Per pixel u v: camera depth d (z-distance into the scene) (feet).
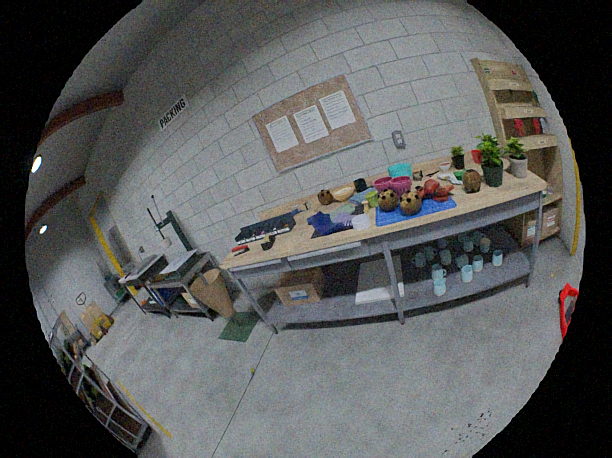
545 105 1.805
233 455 2.734
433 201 3.652
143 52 4.683
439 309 4.633
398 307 4.580
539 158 3.460
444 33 3.020
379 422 2.849
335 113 5.202
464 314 4.062
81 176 10.106
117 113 6.899
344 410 3.418
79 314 11.069
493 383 2.140
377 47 3.985
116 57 3.522
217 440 3.191
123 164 8.330
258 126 5.908
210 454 2.711
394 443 2.253
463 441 1.379
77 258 12.602
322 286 6.461
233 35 4.523
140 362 6.863
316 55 4.519
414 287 4.942
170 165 7.504
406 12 3.039
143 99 6.263
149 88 5.957
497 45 2.181
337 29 3.955
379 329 5.064
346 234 4.035
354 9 3.451
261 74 5.115
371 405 3.293
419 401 2.873
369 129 5.171
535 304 2.711
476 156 4.104
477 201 2.955
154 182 8.202
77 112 3.833
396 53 3.926
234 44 4.700
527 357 1.895
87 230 14.336
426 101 4.367
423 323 4.546
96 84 3.932
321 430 3.117
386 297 5.019
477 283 3.919
